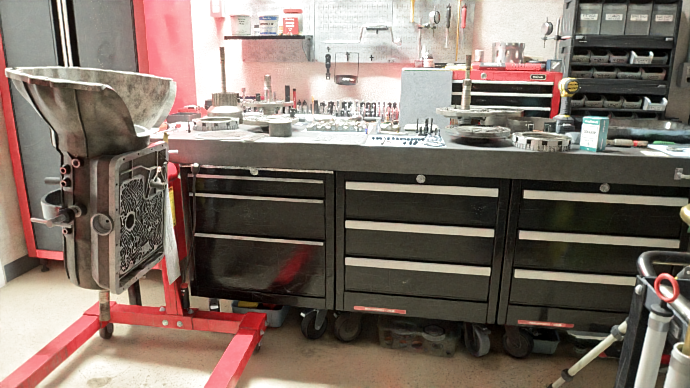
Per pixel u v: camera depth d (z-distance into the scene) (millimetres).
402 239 1845
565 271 1764
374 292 1926
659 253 754
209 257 2016
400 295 1907
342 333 2026
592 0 2103
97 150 1323
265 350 1978
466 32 2354
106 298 1583
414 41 2408
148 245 1563
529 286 1806
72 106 1221
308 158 1777
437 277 1861
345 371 1847
